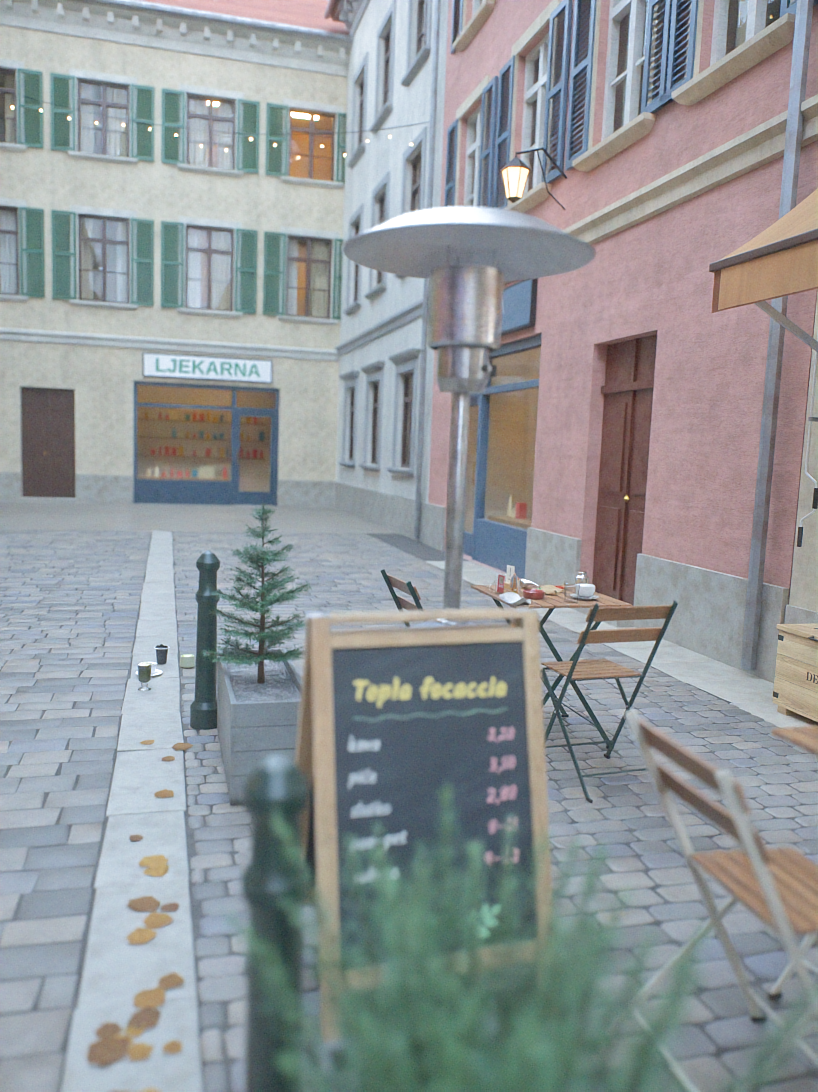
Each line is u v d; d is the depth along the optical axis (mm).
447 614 2170
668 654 6321
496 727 2189
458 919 1284
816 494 5028
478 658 2193
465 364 2754
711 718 4790
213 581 4234
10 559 9961
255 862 1461
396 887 1069
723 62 6032
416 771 2109
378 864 1387
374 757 2079
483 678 2191
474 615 2193
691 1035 2141
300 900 1465
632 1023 2180
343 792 2046
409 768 2104
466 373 2758
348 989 1312
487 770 2169
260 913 1456
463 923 1292
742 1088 962
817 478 5294
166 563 10055
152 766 3778
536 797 2197
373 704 2091
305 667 2130
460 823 2132
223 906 2657
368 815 2060
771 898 1706
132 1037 2061
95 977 2286
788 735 2211
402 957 1078
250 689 3672
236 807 3383
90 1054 1991
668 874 2970
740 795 1652
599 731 4199
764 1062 952
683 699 5153
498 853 2156
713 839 3266
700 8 6442
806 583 5380
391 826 2075
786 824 3421
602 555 8138
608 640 3642
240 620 3769
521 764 2201
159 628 6567
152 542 12082
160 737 4149
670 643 6702
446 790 1454
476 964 1176
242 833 3164
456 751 2148
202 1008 2175
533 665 2232
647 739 2023
